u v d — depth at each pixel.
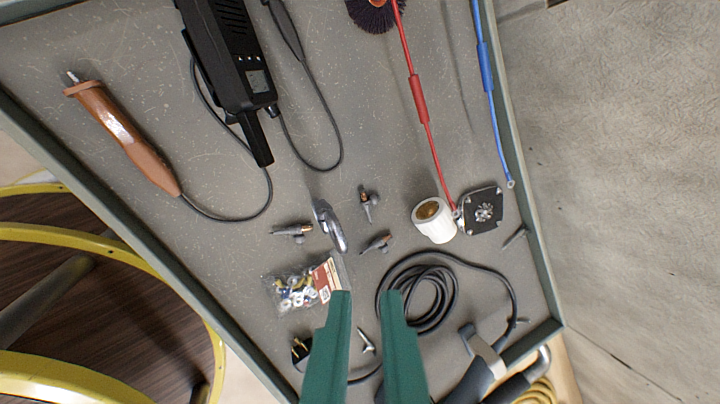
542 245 0.474
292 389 0.419
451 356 0.506
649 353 0.500
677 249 0.368
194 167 0.303
